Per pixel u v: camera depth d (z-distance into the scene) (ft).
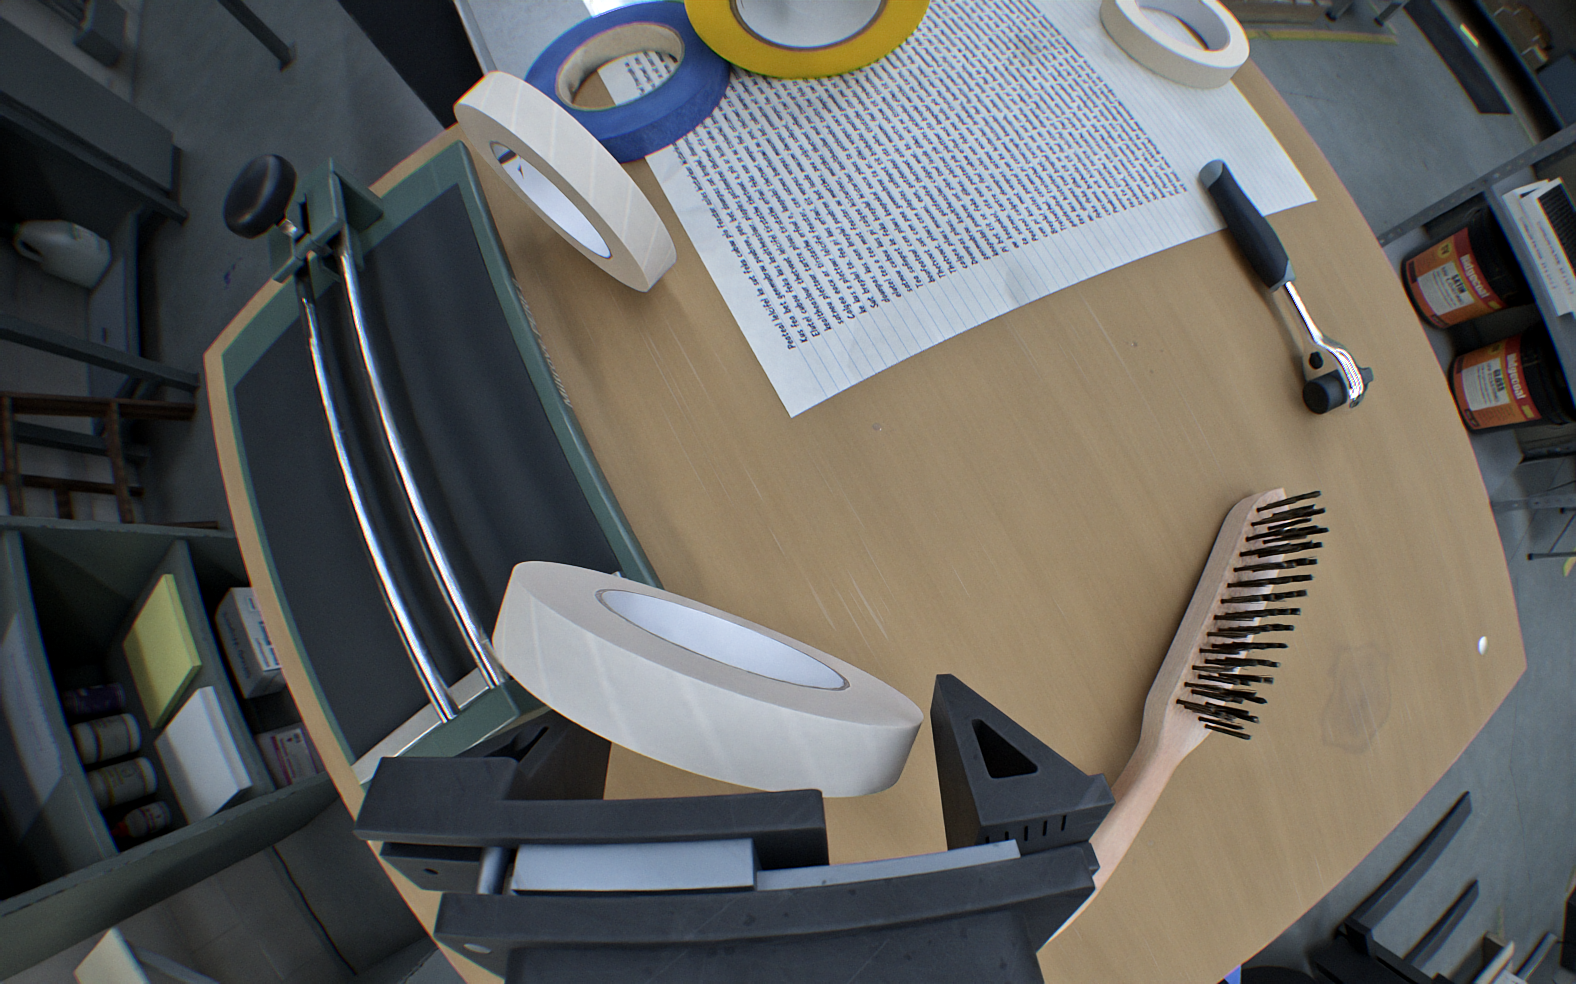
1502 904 5.333
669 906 0.235
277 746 2.604
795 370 0.886
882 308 0.900
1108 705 0.985
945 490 0.930
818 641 0.912
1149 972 1.031
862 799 0.932
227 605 2.535
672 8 0.731
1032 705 0.966
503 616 0.382
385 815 0.231
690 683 0.341
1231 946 1.059
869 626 0.922
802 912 0.243
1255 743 1.036
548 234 0.809
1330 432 1.038
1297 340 1.020
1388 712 1.093
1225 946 1.056
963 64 0.895
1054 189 0.932
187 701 1.931
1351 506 1.052
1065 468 0.957
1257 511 0.926
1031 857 0.276
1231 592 0.910
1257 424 1.010
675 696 0.339
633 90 0.807
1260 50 4.256
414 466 0.740
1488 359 3.684
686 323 0.858
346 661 0.729
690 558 0.878
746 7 0.678
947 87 0.894
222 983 2.052
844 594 0.915
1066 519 0.960
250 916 2.665
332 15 2.638
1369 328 1.052
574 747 0.369
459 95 1.721
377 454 0.725
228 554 2.436
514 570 0.407
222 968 2.126
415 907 0.815
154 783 1.832
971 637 0.946
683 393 0.864
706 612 0.657
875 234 0.892
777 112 0.853
